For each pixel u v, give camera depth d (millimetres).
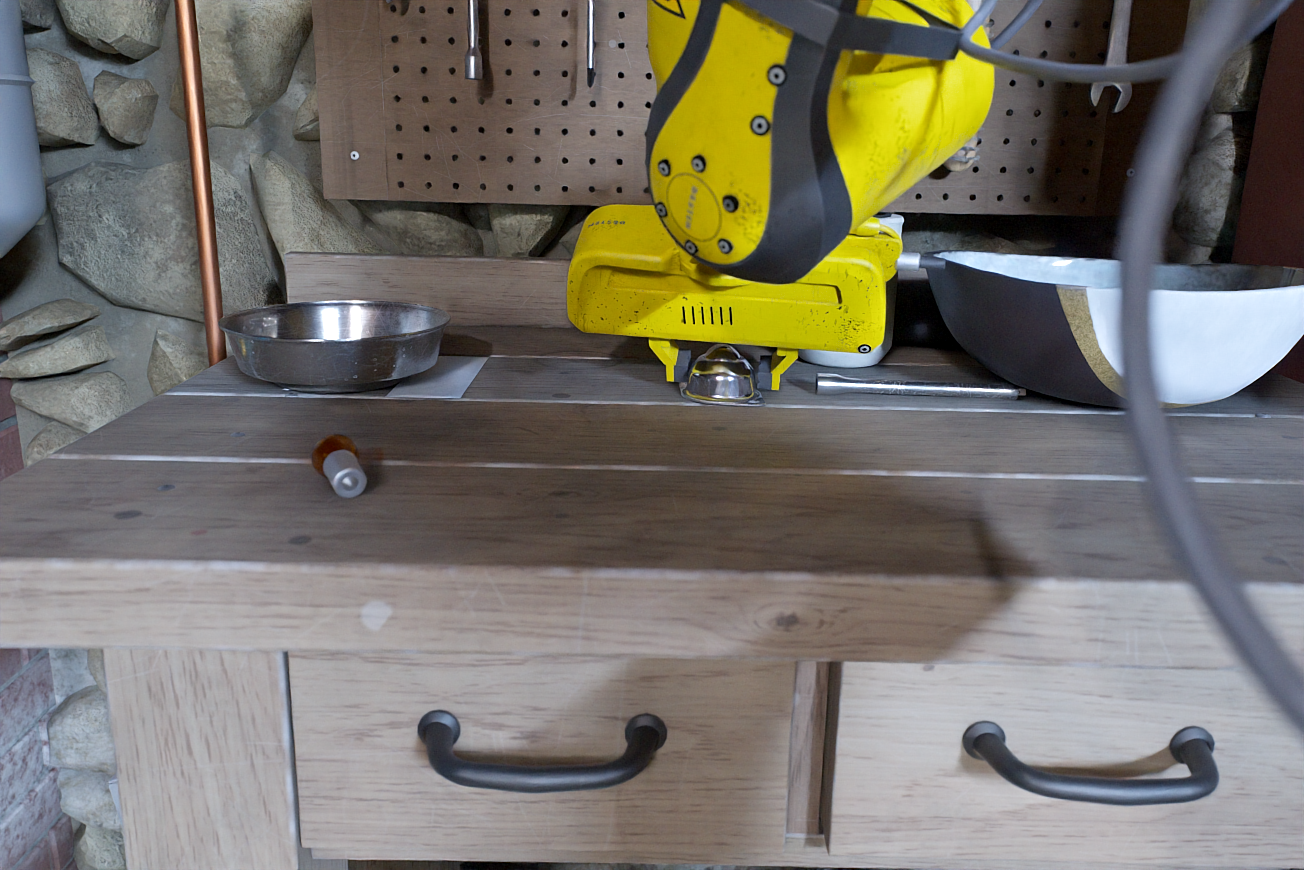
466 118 991
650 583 438
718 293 664
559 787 481
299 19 1038
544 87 984
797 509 511
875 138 450
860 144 443
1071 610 441
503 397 706
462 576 437
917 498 531
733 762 529
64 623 442
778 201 432
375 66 979
